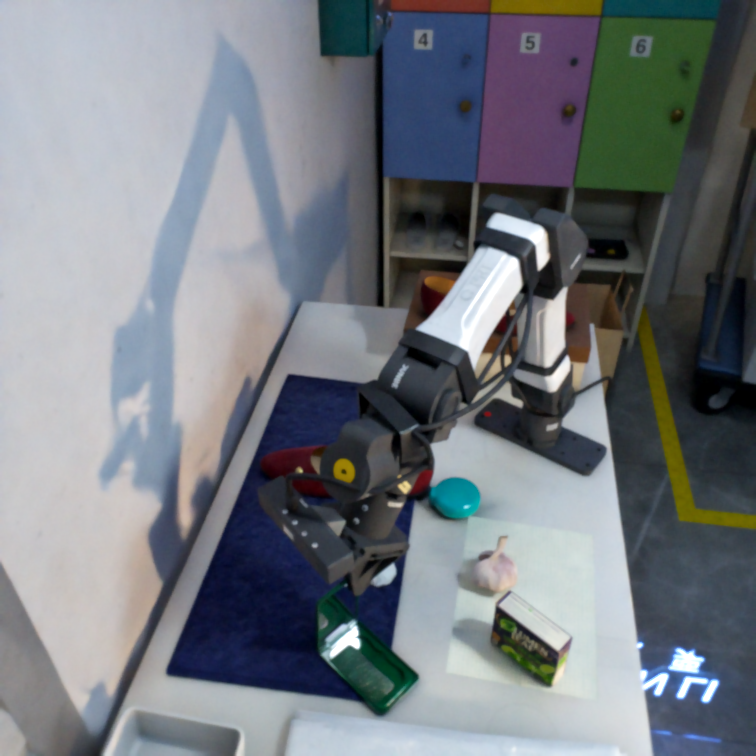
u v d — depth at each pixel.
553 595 0.908
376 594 0.906
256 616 0.882
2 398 0.574
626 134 2.097
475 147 2.188
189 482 0.983
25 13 0.560
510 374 0.732
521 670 0.829
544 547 0.967
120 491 0.787
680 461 2.136
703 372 2.146
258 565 0.942
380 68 2.248
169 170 0.836
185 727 0.746
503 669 0.830
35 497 0.631
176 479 0.938
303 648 0.848
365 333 1.366
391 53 2.062
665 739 1.500
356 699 0.800
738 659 1.639
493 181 2.244
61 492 0.671
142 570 0.860
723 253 2.463
